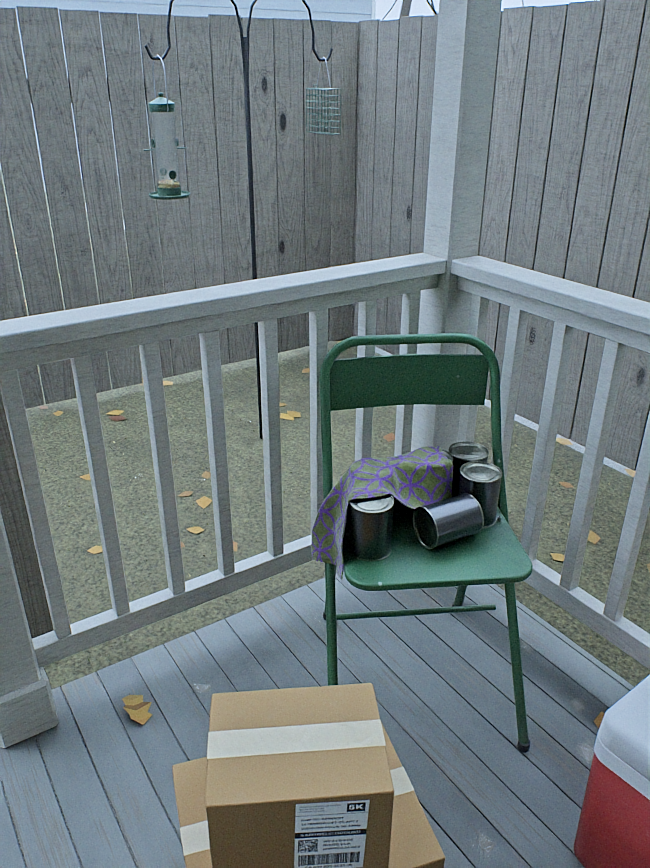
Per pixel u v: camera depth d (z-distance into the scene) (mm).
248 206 3217
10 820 1387
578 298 1435
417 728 1587
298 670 1741
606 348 1441
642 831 1162
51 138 2671
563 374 1573
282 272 3446
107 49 2660
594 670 1741
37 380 2991
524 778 1474
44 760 1511
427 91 2937
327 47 3133
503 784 1462
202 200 3088
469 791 1447
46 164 2696
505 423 1738
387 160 3254
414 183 3142
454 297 1769
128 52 2703
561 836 1360
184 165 2987
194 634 1852
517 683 1537
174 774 1208
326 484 1547
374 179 3366
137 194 2926
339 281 1566
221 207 3148
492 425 1587
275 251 3381
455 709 1635
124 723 1597
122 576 1582
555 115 2458
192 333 1446
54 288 2887
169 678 1717
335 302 1613
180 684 1700
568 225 2526
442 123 1618
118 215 2916
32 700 1519
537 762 1508
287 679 1715
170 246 3088
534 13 2425
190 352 3337
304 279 1545
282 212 3322
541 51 2440
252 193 2416
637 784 1139
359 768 1013
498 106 2653
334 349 1544
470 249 1737
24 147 2633
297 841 1009
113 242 2947
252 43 2947
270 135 3145
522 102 2562
